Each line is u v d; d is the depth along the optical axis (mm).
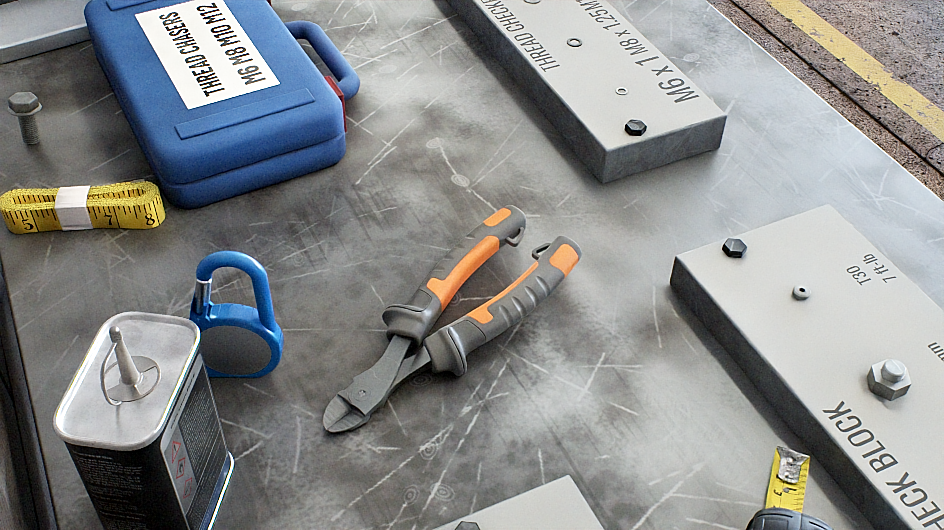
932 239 684
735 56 833
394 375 579
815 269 626
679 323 627
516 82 799
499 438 565
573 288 646
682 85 751
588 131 712
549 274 618
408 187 712
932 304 607
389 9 874
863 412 550
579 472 550
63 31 816
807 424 556
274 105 689
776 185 720
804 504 539
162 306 629
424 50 831
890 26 2547
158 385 456
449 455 557
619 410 580
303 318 625
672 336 620
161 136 667
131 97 698
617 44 788
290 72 720
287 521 526
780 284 617
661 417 577
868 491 524
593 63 769
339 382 590
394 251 667
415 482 544
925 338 588
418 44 837
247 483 542
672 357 608
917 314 602
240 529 523
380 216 690
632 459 557
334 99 700
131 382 454
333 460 553
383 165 728
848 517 534
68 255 659
